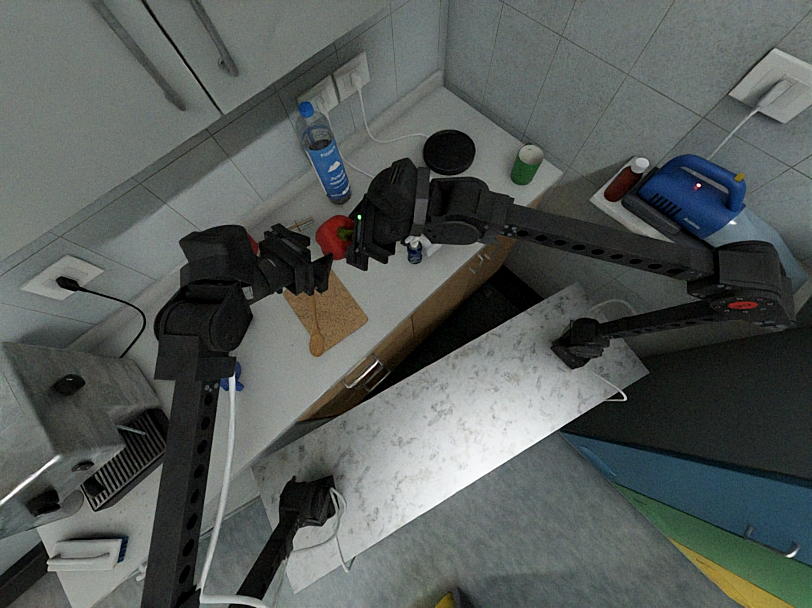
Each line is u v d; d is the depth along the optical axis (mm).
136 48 322
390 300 914
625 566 1430
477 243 957
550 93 907
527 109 997
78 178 393
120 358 841
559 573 1432
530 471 1561
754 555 870
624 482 1289
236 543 1526
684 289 1021
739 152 687
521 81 948
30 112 329
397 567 1466
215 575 1490
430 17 940
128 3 323
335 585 1457
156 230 809
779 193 685
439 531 1502
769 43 558
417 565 1465
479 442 872
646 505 1268
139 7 330
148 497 786
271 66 456
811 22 514
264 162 889
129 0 322
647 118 770
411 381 930
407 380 932
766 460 632
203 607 1455
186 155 734
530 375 920
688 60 648
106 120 373
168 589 321
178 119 422
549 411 888
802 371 728
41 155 356
